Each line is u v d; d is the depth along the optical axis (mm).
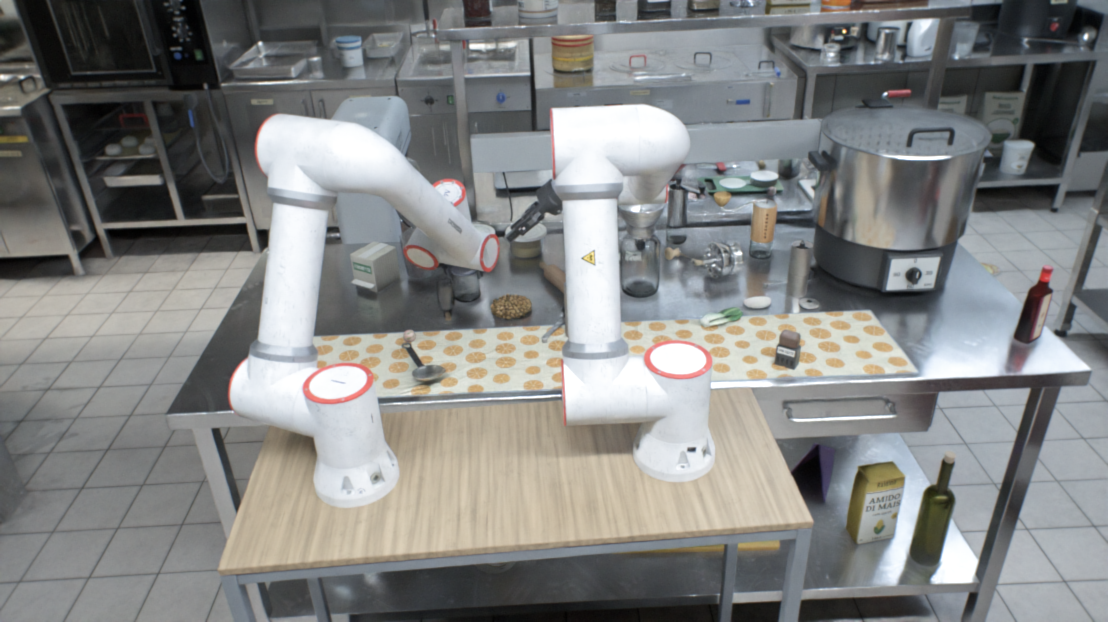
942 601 2335
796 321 1946
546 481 1496
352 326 1993
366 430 1417
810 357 1817
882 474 2141
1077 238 4216
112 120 4306
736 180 2746
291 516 1442
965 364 1778
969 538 2530
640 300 2056
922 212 1892
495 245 1748
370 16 4472
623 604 2108
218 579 2486
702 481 1483
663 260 2236
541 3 2186
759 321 1951
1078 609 2302
